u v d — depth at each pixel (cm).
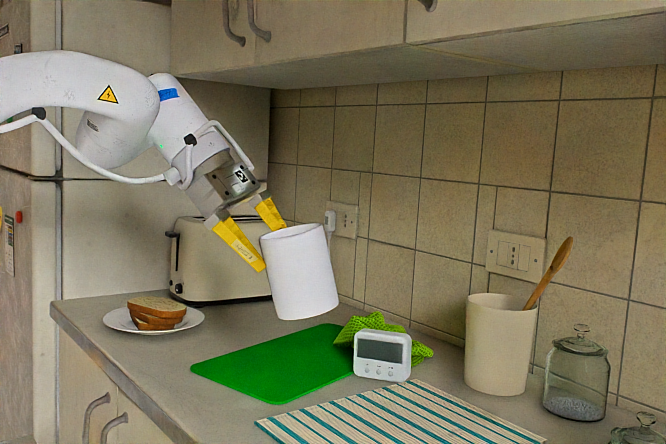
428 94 125.4
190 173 76.3
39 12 130.4
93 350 111.7
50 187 136.4
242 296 141.9
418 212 128.9
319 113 155.2
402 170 132.2
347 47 93.5
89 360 120.7
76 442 130.3
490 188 113.9
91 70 66.7
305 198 161.3
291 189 166.4
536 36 73.6
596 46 77.9
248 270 142.0
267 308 140.4
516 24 69.5
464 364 101.7
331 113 151.2
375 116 138.6
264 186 169.8
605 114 95.9
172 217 154.7
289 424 82.2
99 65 67.7
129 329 115.1
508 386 96.5
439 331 125.3
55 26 133.1
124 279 149.3
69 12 134.0
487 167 114.2
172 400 88.7
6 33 149.8
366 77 126.8
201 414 84.8
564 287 102.5
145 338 115.1
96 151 73.6
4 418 171.4
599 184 97.1
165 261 155.1
